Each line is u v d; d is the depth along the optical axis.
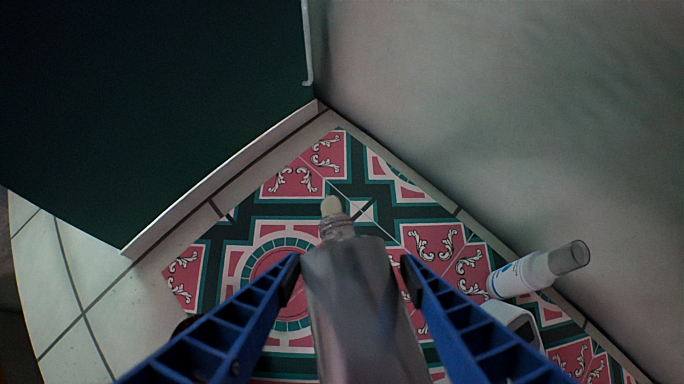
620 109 0.114
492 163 0.226
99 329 0.194
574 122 0.144
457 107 0.215
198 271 0.231
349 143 0.307
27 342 0.555
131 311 0.208
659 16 0.071
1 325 0.488
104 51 0.111
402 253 0.249
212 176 0.258
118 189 0.175
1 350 0.436
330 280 0.089
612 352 0.196
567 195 0.181
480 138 0.218
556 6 0.108
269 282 0.085
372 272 0.090
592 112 0.130
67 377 0.164
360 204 0.272
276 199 0.271
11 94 0.079
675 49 0.073
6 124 0.083
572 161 0.162
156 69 0.146
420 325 0.218
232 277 0.231
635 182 0.128
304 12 0.207
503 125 0.192
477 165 0.241
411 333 0.087
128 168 0.173
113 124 0.143
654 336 0.164
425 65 0.210
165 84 0.158
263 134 0.280
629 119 0.113
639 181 0.126
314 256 0.094
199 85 0.181
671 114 0.090
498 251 0.254
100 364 0.178
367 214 0.267
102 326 0.196
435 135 0.258
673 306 0.137
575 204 0.179
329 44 0.275
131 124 0.155
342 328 0.082
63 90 0.103
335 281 0.088
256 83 0.225
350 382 0.076
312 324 0.089
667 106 0.090
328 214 0.111
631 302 0.174
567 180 0.174
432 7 0.167
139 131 0.163
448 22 0.167
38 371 0.523
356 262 0.090
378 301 0.086
